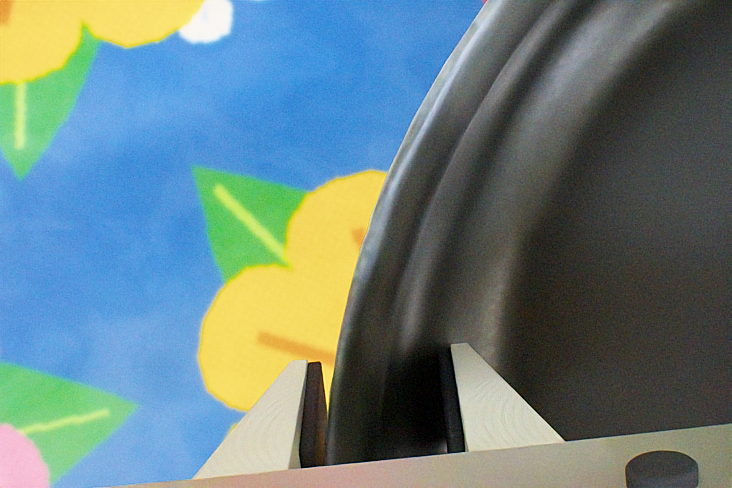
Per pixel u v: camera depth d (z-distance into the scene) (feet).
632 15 0.701
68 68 1.336
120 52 1.348
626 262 0.751
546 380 0.762
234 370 1.386
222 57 1.372
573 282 0.749
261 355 1.392
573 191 0.734
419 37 1.420
